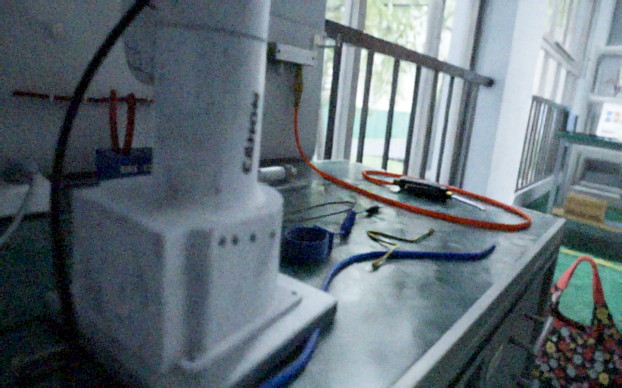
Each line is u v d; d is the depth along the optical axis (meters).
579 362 1.596
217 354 0.252
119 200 0.261
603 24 5.693
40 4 0.561
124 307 0.247
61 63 0.595
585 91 4.356
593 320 1.577
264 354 0.265
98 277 0.262
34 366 0.249
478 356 0.418
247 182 0.287
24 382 0.233
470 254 0.532
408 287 0.427
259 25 0.268
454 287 0.441
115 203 0.254
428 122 1.893
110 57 0.647
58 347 0.266
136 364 0.240
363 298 0.391
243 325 0.275
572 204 3.748
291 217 0.604
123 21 0.299
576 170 4.541
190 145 0.261
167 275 0.222
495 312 0.442
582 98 4.418
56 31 0.580
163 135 0.267
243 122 0.272
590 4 5.733
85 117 0.635
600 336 1.556
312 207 0.668
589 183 5.920
